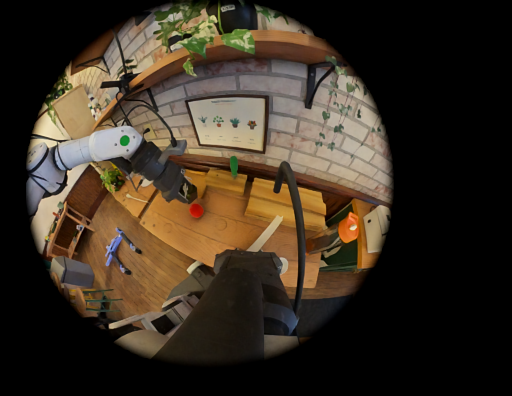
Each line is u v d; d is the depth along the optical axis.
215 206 0.529
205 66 0.247
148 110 0.490
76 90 0.277
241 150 0.493
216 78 0.275
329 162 0.291
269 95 0.257
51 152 0.073
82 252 1.174
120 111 0.548
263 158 0.470
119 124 0.668
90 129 0.587
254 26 0.053
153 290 0.844
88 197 1.678
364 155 0.147
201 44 0.071
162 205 0.592
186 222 0.506
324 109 0.179
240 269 0.056
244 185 0.485
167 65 0.141
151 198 0.660
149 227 0.519
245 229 0.433
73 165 0.133
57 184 0.103
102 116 0.348
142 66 0.265
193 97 0.368
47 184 0.072
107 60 0.203
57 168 0.098
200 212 0.471
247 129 0.392
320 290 0.440
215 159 0.581
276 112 0.292
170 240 0.461
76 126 0.439
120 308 0.591
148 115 0.517
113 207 1.826
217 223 0.476
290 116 0.275
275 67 0.171
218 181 0.525
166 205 0.587
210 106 0.372
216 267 0.162
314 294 0.447
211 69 0.250
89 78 0.288
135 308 0.642
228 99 0.324
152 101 0.425
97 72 0.258
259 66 0.191
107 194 2.171
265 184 0.469
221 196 0.556
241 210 0.490
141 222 0.546
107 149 0.162
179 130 0.544
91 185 1.737
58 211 0.849
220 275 0.054
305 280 0.222
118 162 0.215
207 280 0.767
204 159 0.602
